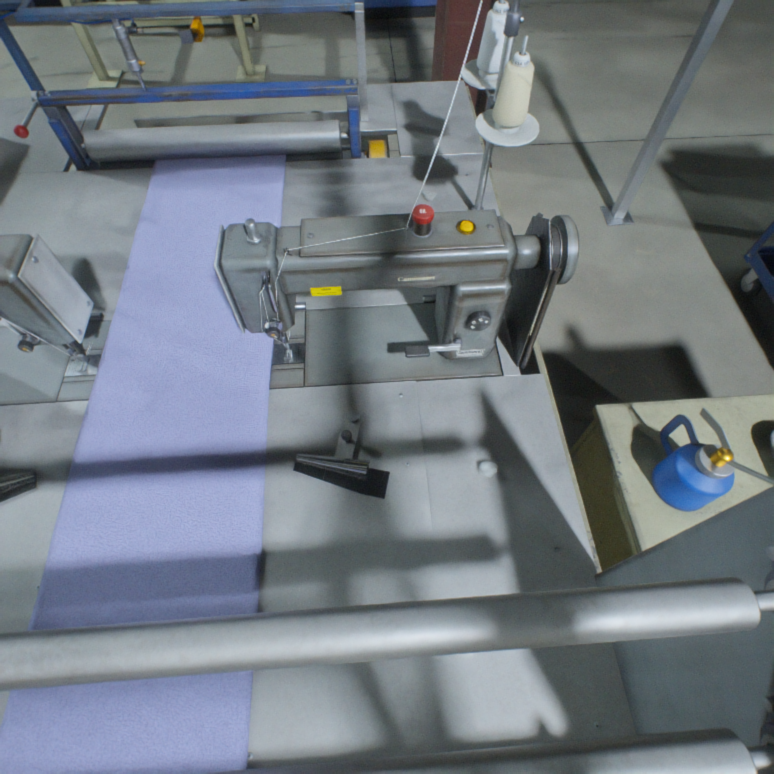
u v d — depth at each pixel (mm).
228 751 611
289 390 878
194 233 1079
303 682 653
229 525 751
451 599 351
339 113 1781
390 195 1151
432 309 973
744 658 426
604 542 885
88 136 1151
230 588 708
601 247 2320
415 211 681
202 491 782
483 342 855
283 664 330
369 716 634
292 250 695
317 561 732
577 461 983
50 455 815
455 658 667
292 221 1106
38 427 841
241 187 1158
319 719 632
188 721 627
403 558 734
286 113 1770
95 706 635
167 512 764
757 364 1984
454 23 2185
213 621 340
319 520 761
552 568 726
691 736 370
